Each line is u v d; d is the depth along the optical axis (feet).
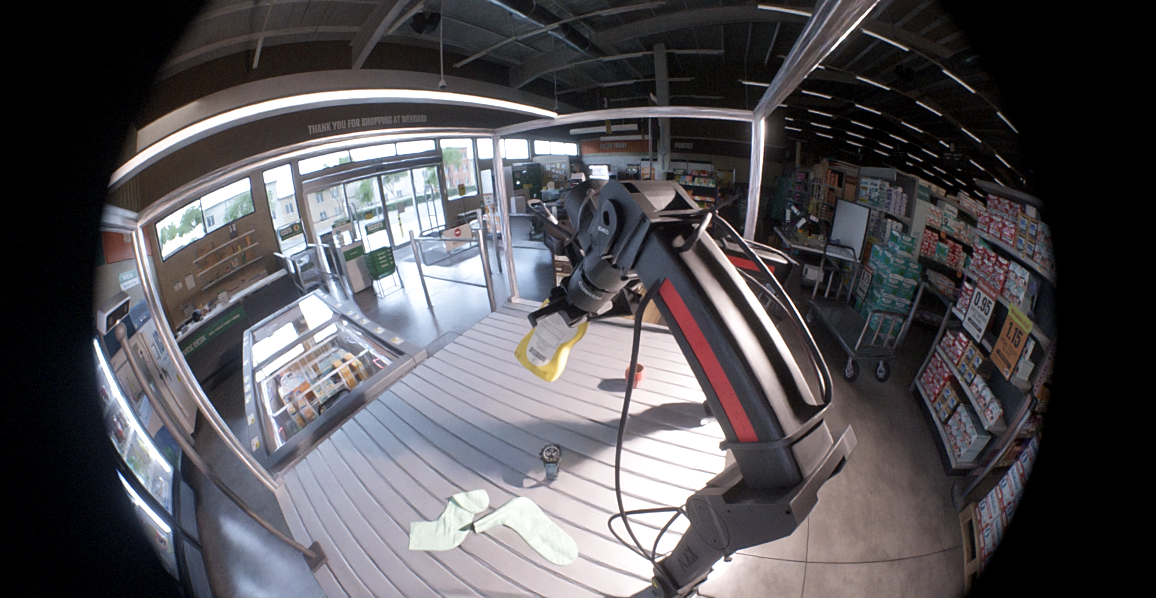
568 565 1.248
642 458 1.918
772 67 25.150
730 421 0.492
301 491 1.368
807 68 0.651
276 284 8.364
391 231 20.911
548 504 1.631
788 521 0.296
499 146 3.359
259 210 10.269
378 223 11.168
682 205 0.680
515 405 2.478
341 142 1.592
